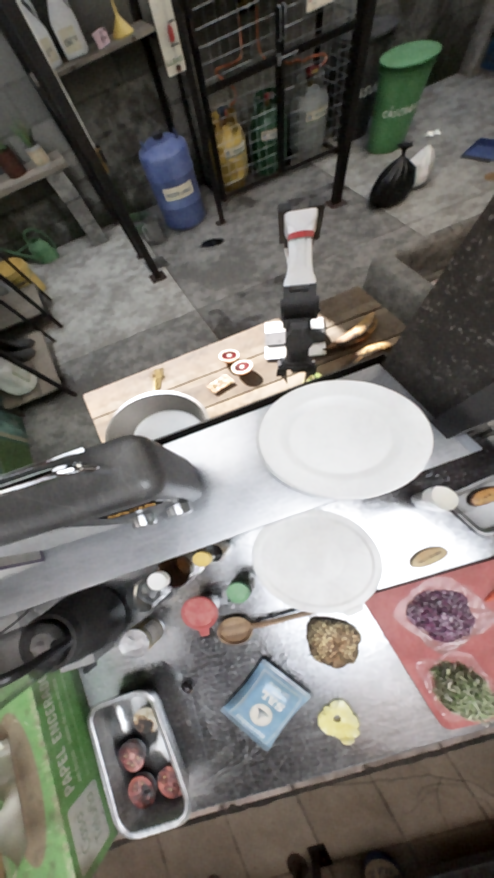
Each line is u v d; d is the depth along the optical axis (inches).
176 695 24.47
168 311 88.62
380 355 15.94
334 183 85.54
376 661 22.71
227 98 89.02
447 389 11.88
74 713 24.03
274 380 36.82
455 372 11.01
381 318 36.96
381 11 82.70
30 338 87.35
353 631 22.98
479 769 43.19
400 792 43.93
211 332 82.44
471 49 95.83
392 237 81.79
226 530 13.53
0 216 97.72
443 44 93.72
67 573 14.28
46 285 105.06
